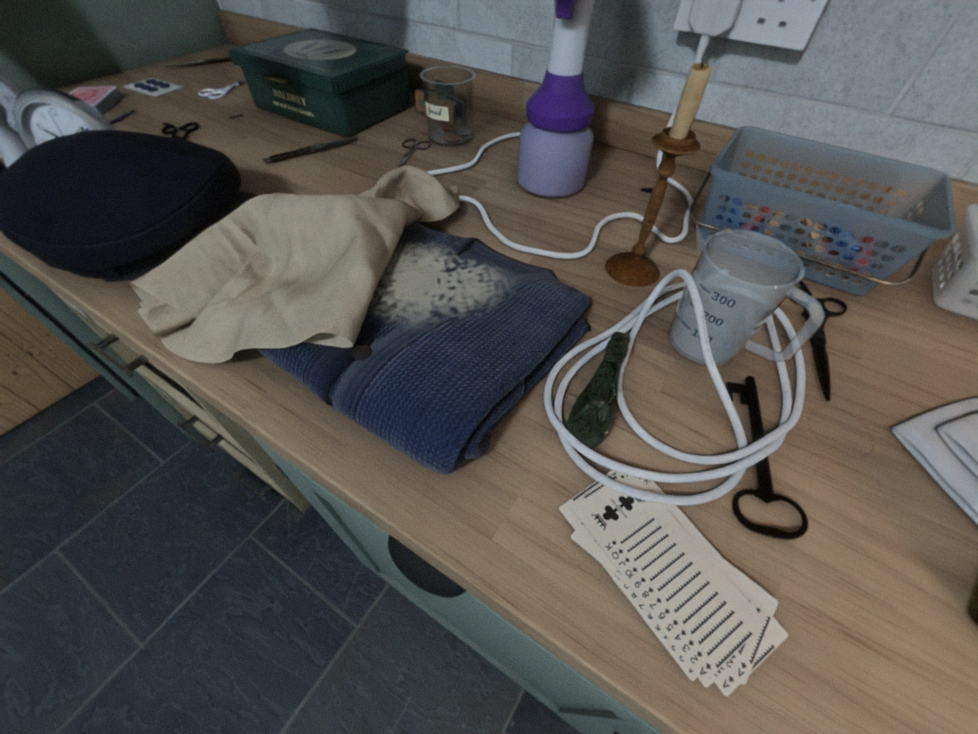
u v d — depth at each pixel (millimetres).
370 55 653
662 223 520
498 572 263
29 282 849
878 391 360
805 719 220
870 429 335
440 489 296
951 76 439
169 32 868
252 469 1176
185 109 716
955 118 456
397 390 294
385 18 736
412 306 362
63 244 377
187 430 959
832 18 457
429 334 326
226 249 409
